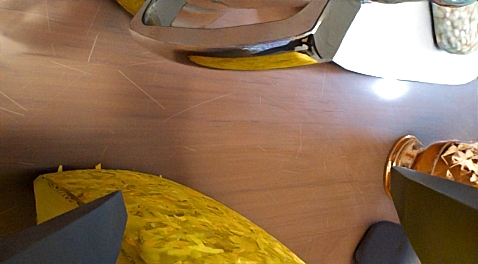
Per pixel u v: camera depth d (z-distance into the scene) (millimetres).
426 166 391
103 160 240
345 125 371
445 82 433
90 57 228
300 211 351
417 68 401
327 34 139
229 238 188
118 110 242
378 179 415
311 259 369
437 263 127
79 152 231
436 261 127
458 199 111
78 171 218
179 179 273
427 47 416
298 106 331
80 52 224
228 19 279
